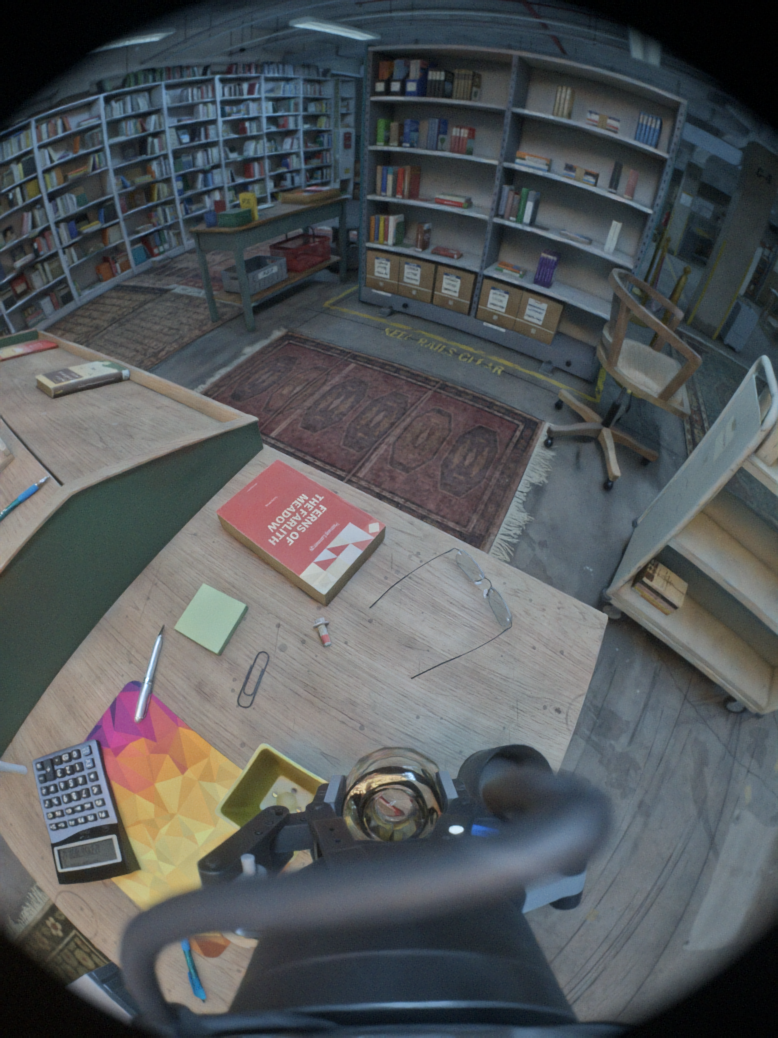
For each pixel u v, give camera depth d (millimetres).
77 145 1803
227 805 303
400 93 1409
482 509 1656
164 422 616
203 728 411
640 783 1019
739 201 1997
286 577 534
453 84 1274
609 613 1348
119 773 361
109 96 1649
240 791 321
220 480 607
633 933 682
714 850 812
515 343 2412
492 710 443
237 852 105
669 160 1050
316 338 2428
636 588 1198
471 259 2258
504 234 2117
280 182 4483
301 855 337
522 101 1288
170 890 287
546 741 420
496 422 1996
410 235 2439
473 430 1946
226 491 617
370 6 1706
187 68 1954
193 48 1944
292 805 365
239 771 385
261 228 2027
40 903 585
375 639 492
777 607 810
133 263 3321
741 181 1852
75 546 395
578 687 459
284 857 128
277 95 3143
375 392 2088
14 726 354
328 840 112
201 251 2105
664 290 4169
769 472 638
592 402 2197
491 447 1881
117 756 372
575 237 1736
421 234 2178
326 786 179
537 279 2048
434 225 2296
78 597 424
